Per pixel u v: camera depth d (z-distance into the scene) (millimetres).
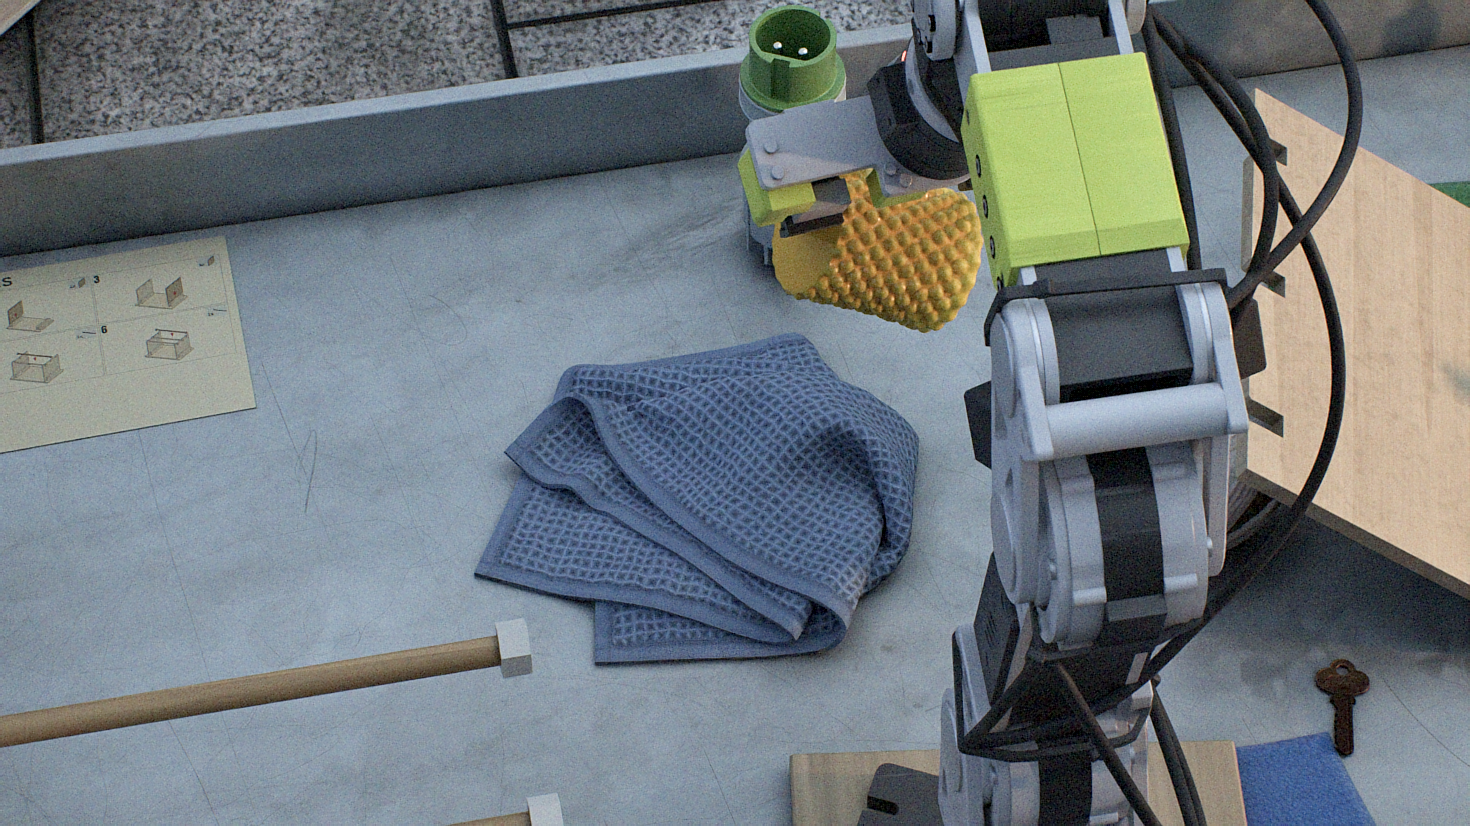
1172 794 1667
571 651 1736
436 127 1905
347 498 1798
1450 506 1720
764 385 1785
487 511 1793
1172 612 1329
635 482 1786
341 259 1905
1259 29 1973
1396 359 1758
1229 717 1710
